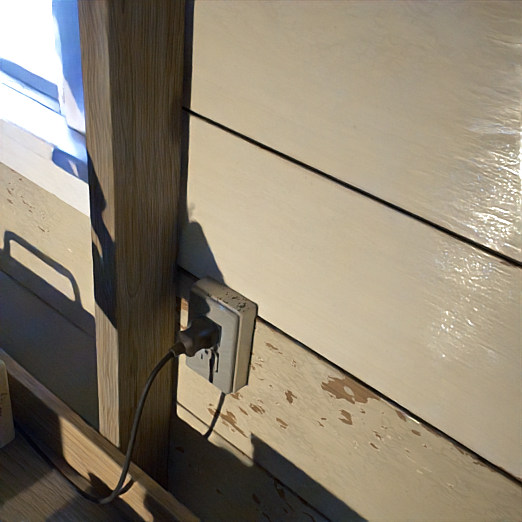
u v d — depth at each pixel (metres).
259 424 0.803
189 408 0.891
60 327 1.044
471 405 0.591
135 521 0.861
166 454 0.961
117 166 0.645
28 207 0.963
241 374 0.769
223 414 0.845
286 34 0.568
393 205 0.569
